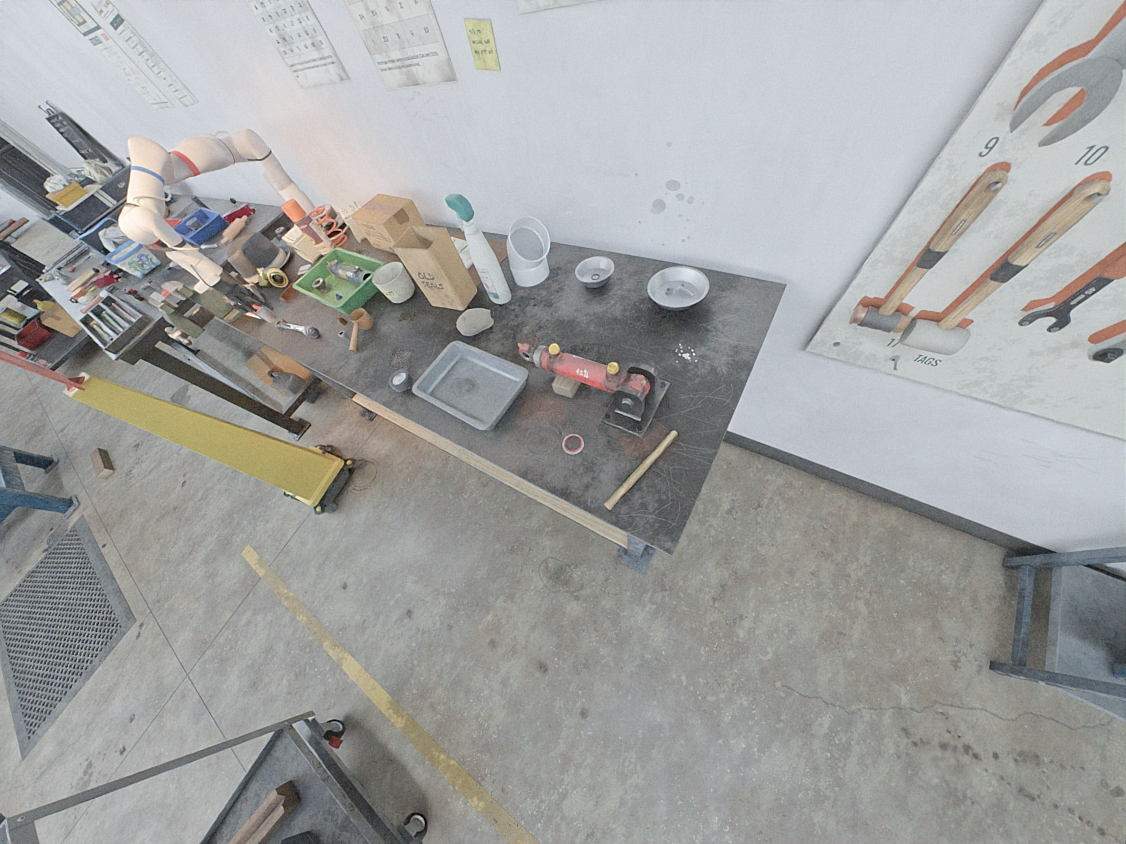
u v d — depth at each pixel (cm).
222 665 157.1
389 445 194.1
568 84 64.7
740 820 99.2
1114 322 49.9
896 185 53.1
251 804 107.7
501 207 101.5
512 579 146.6
